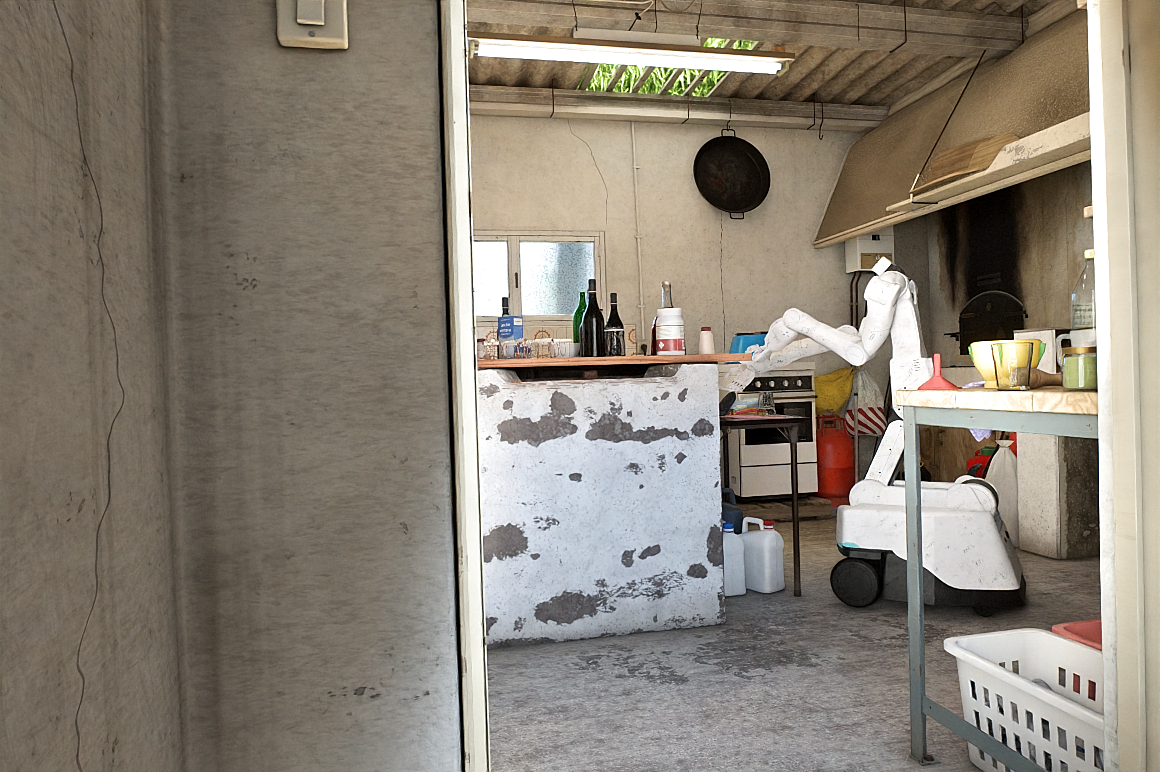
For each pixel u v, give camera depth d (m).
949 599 2.627
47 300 0.449
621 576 2.605
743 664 2.310
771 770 1.684
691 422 2.658
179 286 0.683
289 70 0.704
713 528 2.675
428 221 0.732
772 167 5.051
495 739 1.874
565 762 1.750
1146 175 1.031
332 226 0.713
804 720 1.922
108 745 0.511
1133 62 1.043
